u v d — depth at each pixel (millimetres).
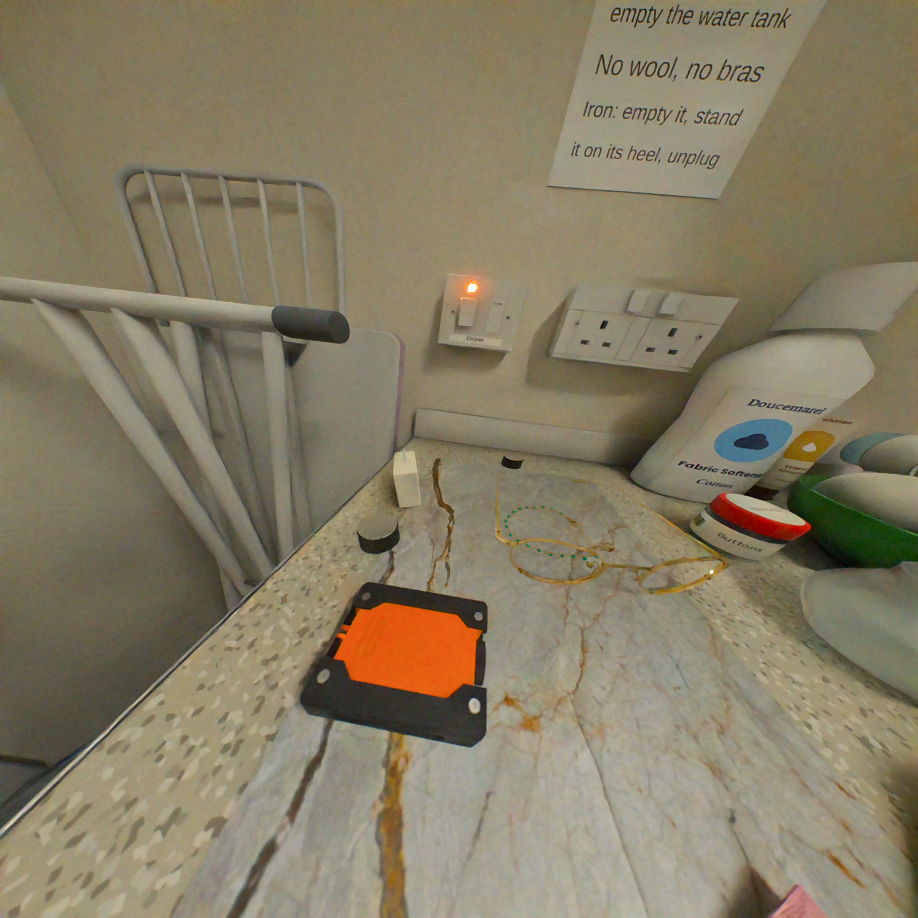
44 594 315
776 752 82
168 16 189
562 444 326
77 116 225
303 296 281
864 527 158
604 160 199
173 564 458
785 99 174
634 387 289
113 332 319
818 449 248
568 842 62
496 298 239
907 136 176
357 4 176
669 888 58
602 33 169
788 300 231
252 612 106
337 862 56
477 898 54
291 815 61
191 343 268
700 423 228
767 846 65
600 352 245
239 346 290
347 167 221
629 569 133
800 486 203
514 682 92
